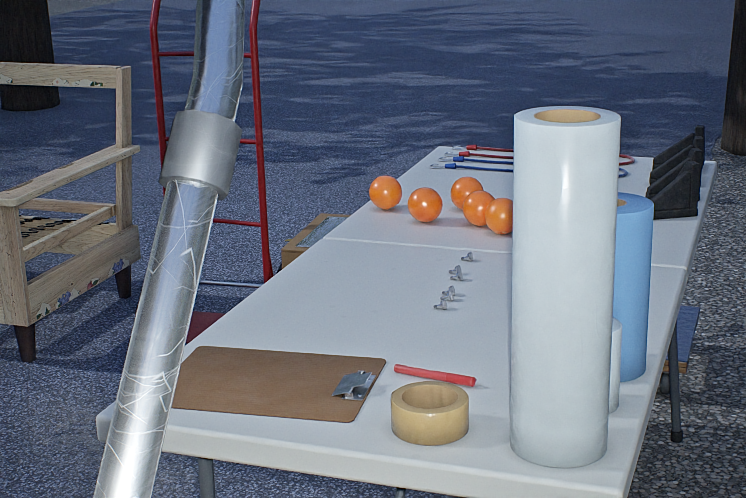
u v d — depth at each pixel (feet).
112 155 13.466
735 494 9.531
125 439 1.491
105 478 1.481
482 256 7.775
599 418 5.011
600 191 4.679
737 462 10.039
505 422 5.445
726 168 19.674
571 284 4.765
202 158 1.584
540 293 4.815
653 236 8.102
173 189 1.589
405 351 6.276
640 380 5.851
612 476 4.939
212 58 1.639
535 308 4.849
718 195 18.094
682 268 7.461
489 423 5.440
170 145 1.605
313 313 6.848
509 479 4.979
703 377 11.717
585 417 4.961
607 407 5.065
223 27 1.657
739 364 11.997
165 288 1.545
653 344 6.284
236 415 5.584
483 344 6.342
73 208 14.083
